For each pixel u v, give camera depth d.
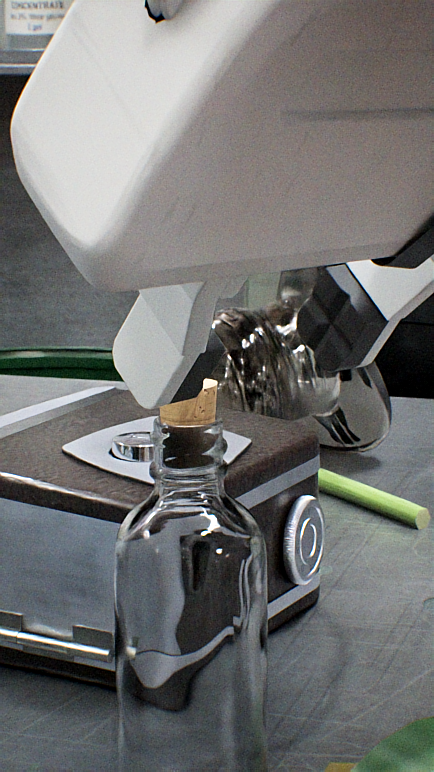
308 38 0.339
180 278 0.371
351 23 0.344
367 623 0.637
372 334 0.472
